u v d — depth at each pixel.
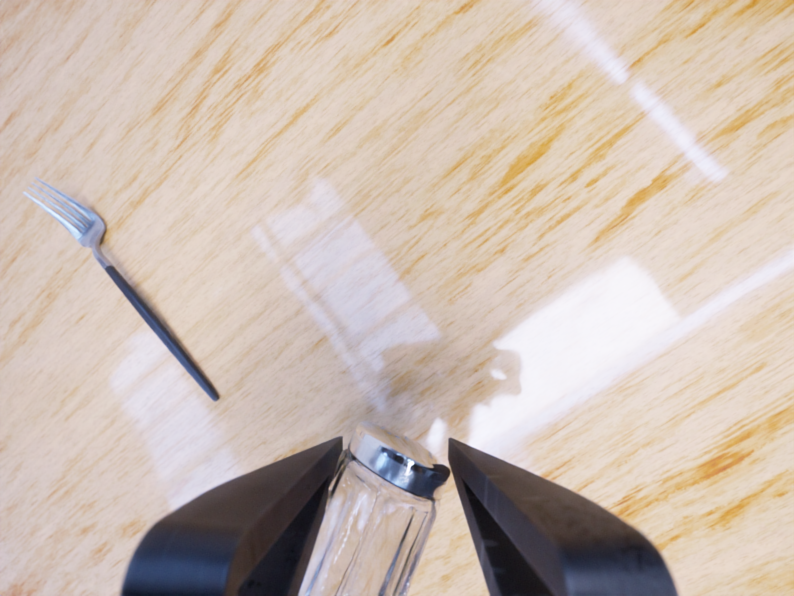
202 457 0.218
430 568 0.185
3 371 0.259
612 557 0.056
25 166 0.256
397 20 0.193
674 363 0.160
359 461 0.111
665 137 0.162
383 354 0.192
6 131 0.261
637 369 0.164
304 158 0.205
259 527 0.065
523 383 0.175
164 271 0.226
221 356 0.216
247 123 0.214
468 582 0.180
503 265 0.178
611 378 0.166
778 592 0.150
